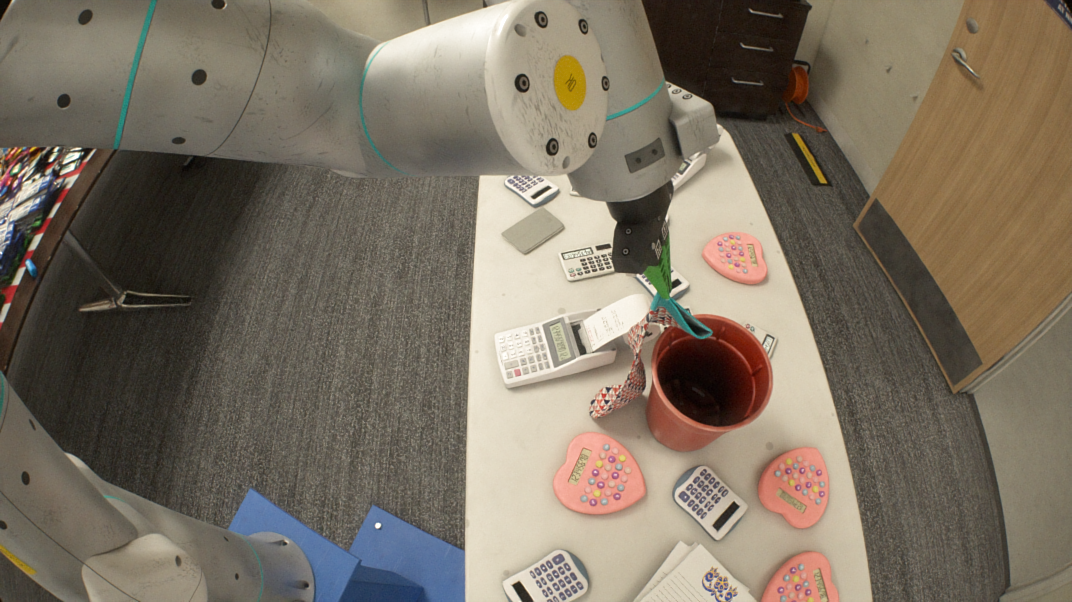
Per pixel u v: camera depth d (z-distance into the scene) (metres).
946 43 1.270
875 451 1.358
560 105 0.230
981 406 1.401
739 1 1.734
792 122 2.357
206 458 1.384
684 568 0.568
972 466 1.273
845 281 1.751
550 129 0.228
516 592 0.571
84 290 1.816
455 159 0.254
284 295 1.756
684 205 0.955
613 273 0.862
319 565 0.586
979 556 1.076
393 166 0.294
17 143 0.120
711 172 1.014
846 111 2.139
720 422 0.695
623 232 0.403
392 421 1.479
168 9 0.145
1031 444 1.268
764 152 2.191
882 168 1.917
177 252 1.915
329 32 0.230
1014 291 1.078
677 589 0.553
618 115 0.303
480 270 0.870
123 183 2.288
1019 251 1.028
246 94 0.195
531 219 0.924
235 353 1.614
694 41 1.930
